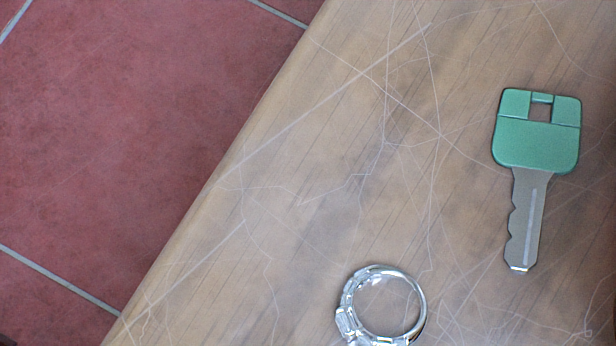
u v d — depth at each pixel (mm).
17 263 1323
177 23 1414
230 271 378
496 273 375
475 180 385
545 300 372
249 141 392
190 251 380
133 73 1394
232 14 1416
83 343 1291
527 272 375
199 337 371
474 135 390
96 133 1371
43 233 1334
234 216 383
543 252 377
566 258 376
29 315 1303
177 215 1336
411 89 396
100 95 1386
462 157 388
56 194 1348
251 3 1420
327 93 397
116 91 1387
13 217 1341
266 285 376
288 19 1413
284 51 1398
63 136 1371
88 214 1339
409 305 372
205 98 1381
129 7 1422
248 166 389
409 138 391
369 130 392
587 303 371
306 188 386
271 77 1388
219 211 384
